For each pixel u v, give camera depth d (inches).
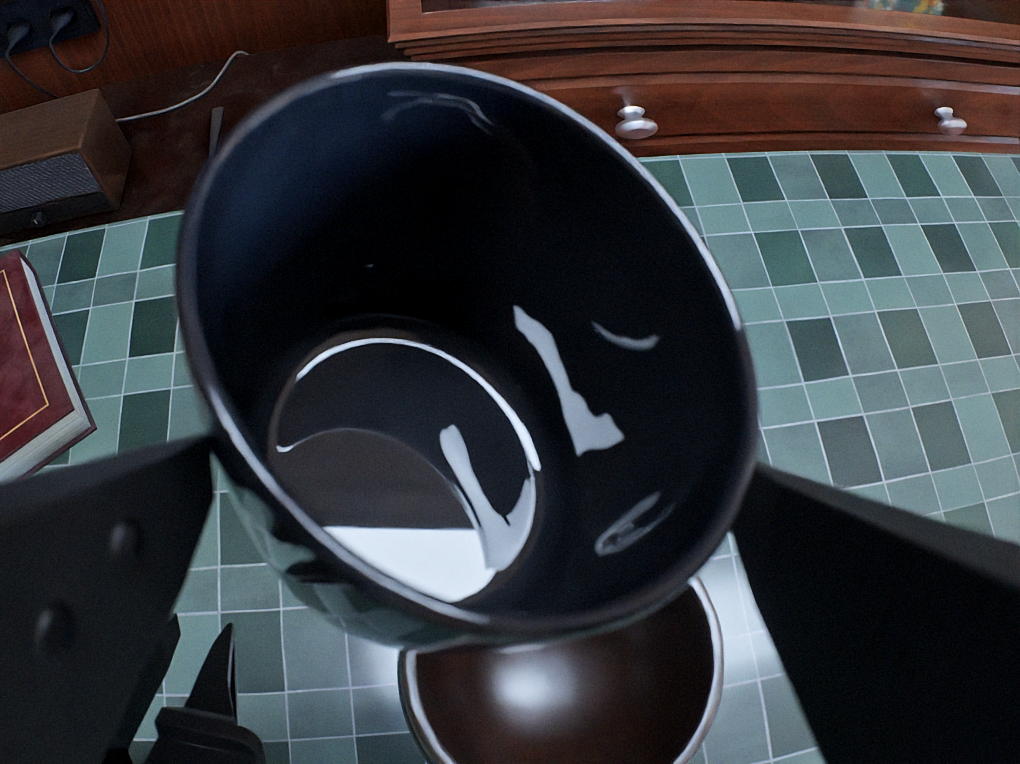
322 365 6.36
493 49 23.51
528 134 4.50
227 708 7.69
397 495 6.08
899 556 2.62
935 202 21.15
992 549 2.39
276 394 6.11
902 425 17.74
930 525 2.74
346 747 14.47
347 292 6.13
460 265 5.88
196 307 3.12
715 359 4.13
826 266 19.91
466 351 6.74
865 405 18.00
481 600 5.88
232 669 9.33
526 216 5.08
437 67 4.15
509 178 4.89
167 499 3.31
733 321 3.97
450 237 5.61
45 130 27.87
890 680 2.59
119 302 19.43
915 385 18.25
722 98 26.72
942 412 17.89
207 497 3.89
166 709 6.76
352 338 6.53
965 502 16.76
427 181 5.07
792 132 29.04
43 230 30.99
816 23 22.64
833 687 2.96
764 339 18.85
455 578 5.92
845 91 26.67
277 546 3.46
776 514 3.54
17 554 2.20
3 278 18.29
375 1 35.97
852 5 23.22
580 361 5.38
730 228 20.45
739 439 3.74
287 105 3.79
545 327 5.56
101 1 32.05
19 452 16.32
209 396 2.95
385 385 6.46
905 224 20.69
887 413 17.89
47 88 36.11
